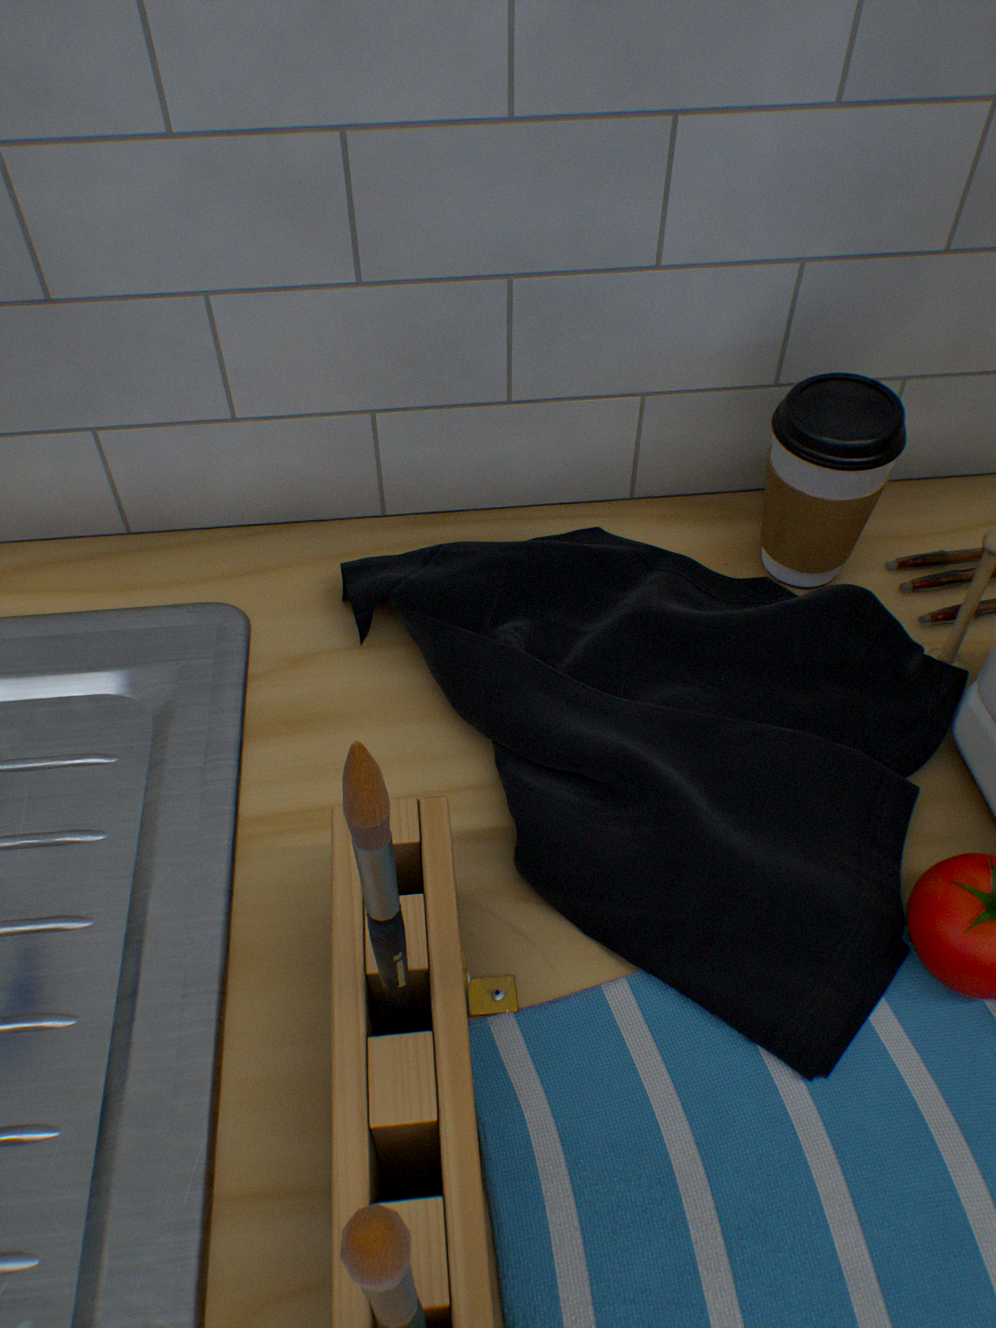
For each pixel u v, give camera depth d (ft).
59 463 1.956
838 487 1.764
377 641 1.909
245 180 1.613
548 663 1.856
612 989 1.476
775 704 1.794
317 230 1.681
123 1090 1.386
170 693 1.822
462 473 2.066
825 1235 1.276
